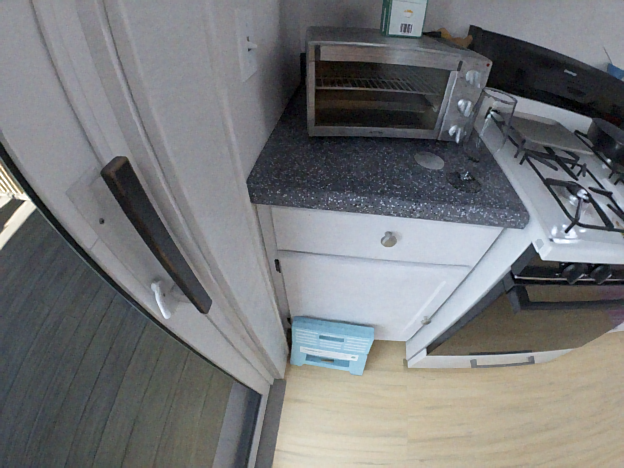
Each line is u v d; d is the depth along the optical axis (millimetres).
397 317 814
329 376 1004
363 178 465
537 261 400
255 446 745
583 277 423
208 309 309
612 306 395
